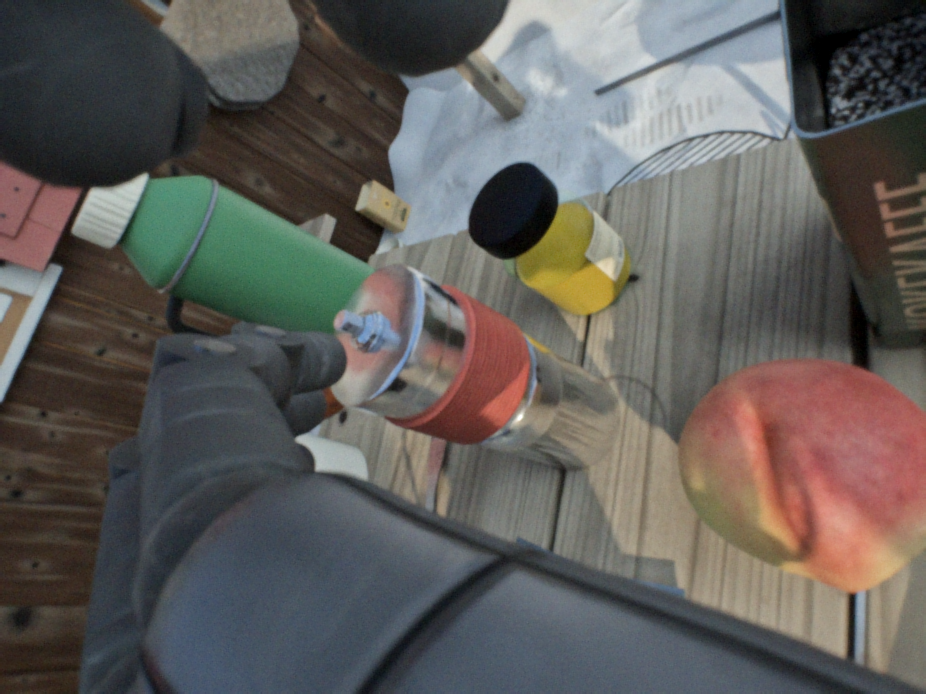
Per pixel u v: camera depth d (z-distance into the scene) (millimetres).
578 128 1478
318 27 1939
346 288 379
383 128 2147
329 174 1954
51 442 1329
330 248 385
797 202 252
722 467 171
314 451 396
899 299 166
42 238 1231
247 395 52
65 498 1347
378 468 420
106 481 1414
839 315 222
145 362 1494
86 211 283
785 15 124
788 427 159
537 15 1743
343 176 1999
